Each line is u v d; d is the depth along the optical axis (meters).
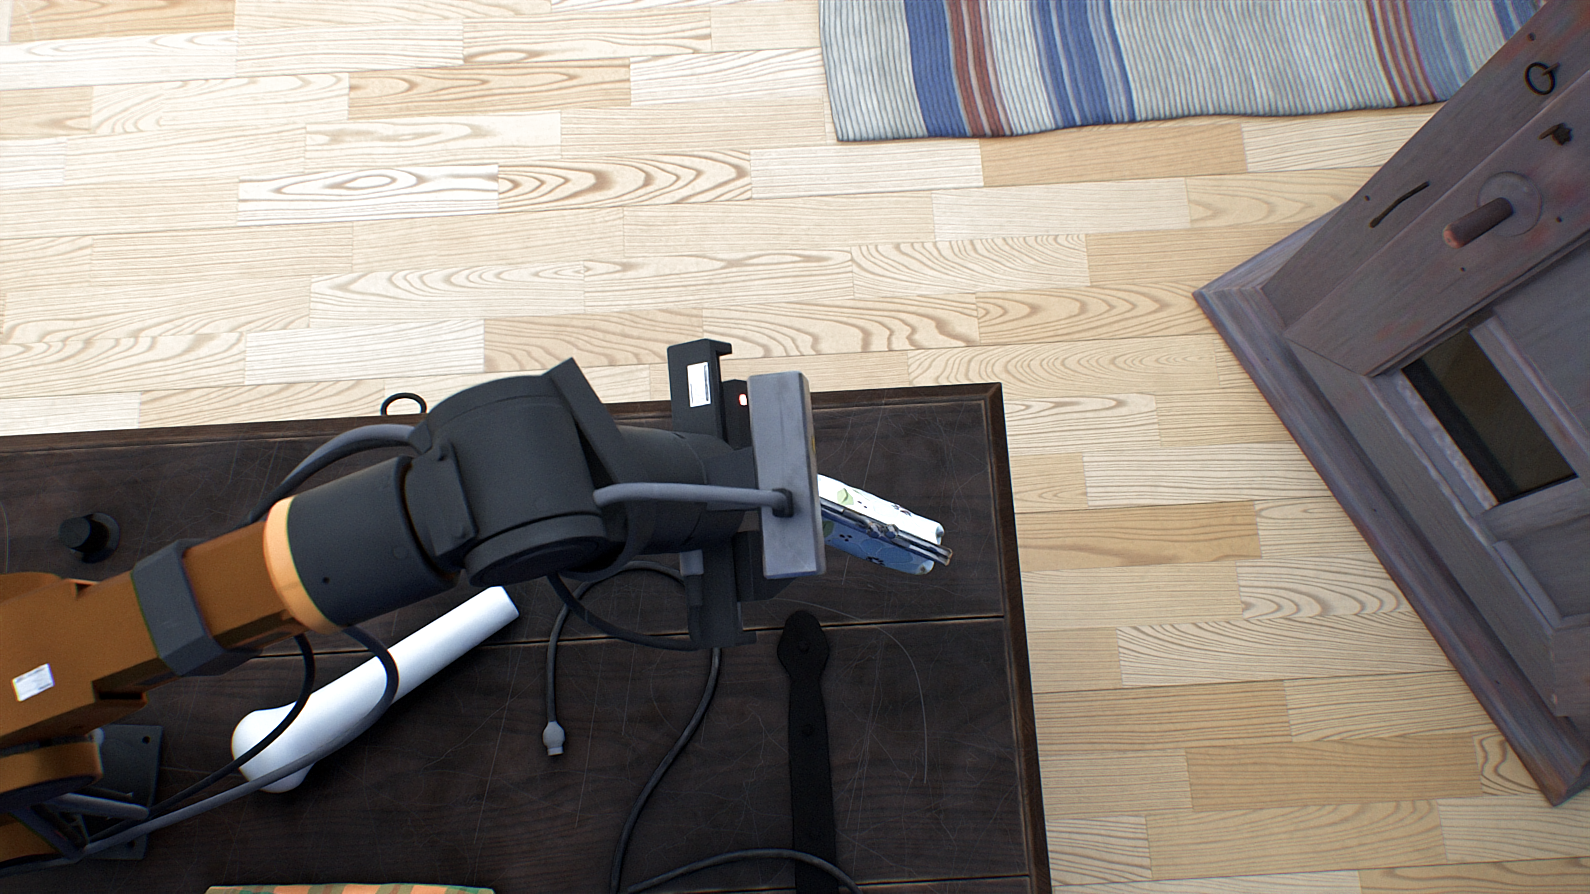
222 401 1.498
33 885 0.889
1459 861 1.360
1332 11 1.598
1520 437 1.185
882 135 1.560
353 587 0.501
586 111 1.583
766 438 0.568
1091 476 1.465
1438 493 1.293
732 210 1.549
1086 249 1.533
